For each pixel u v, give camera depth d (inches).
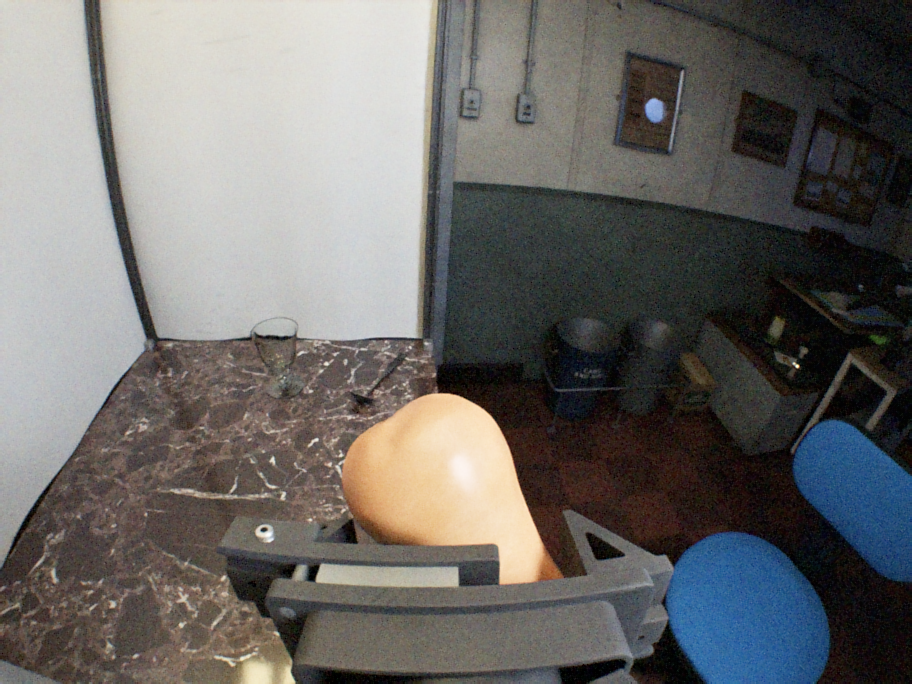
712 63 56.03
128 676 11.21
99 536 16.38
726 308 84.86
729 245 76.22
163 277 29.22
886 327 59.88
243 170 26.22
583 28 53.41
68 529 16.13
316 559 4.37
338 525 5.98
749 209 71.90
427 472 5.36
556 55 55.91
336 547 4.54
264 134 25.03
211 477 21.23
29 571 13.45
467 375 86.76
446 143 62.71
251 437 24.26
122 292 27.22
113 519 17.46
